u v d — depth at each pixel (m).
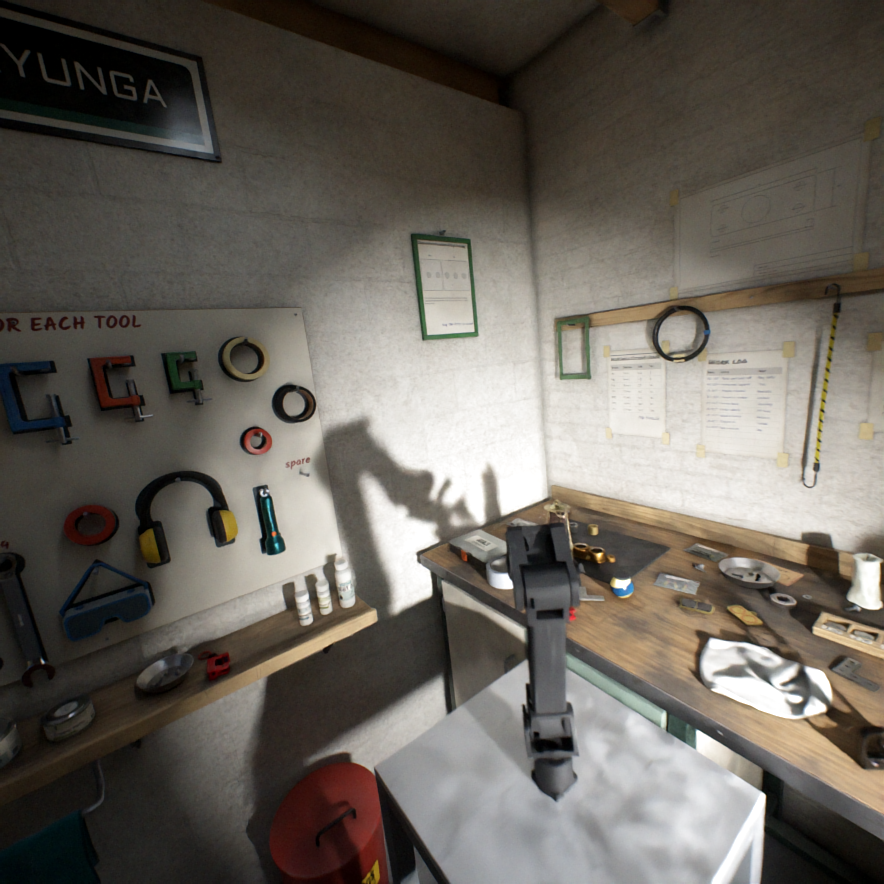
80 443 0.917
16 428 0.830
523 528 0.644
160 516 1.017
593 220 1.470
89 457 0.928
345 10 1.237
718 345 1.243
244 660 1.038
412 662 1.540
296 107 1.124
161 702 0.929
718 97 1.126
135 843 1.072
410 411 1.429
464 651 1.420
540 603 0.574
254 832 1.253
